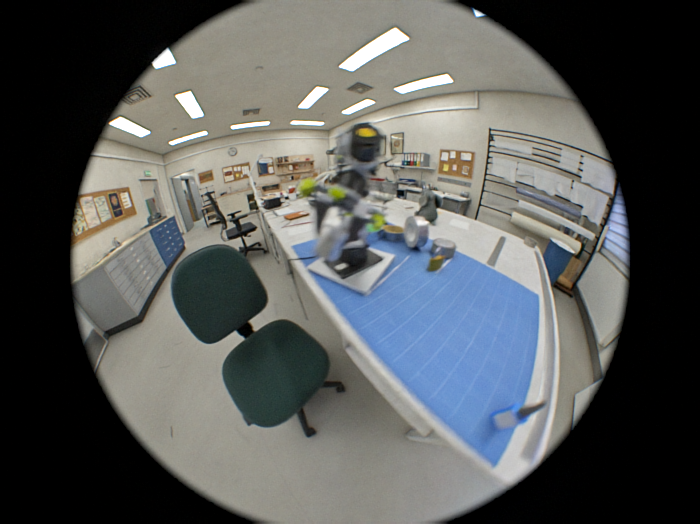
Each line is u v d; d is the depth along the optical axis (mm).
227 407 522
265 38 511
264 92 1724
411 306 369
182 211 3544
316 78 1622
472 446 89
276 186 5233
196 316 381
